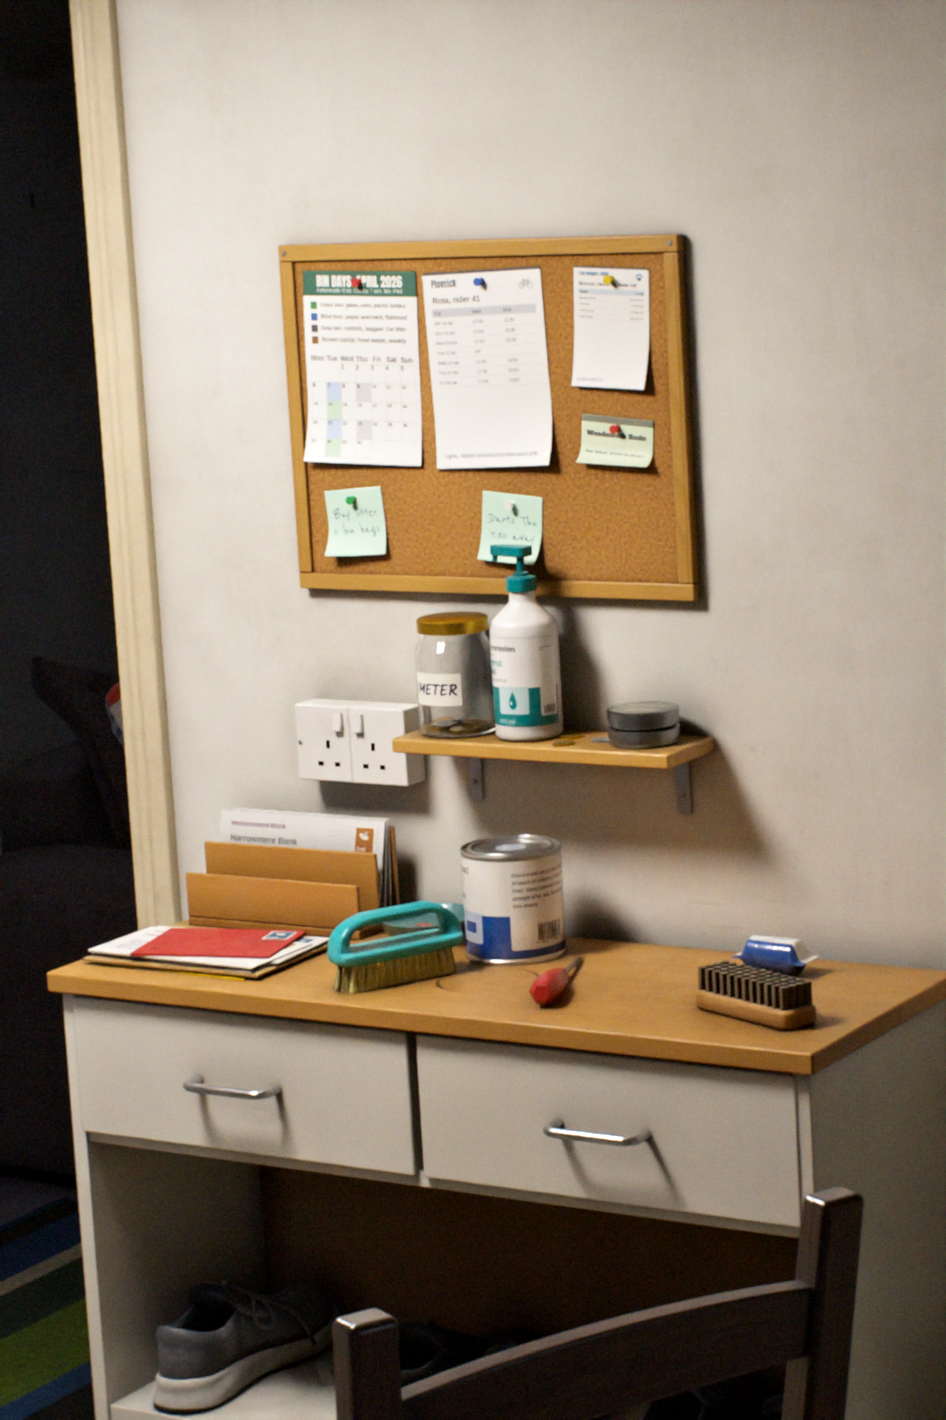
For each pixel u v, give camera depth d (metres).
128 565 4.150
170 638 4.154
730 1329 2.613
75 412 8.219
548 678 3.811
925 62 3.534
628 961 3.783
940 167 3.545
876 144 3.577
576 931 3.929
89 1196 3.919
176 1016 3.808
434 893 4.020
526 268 3.801
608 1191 3.556
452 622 3.840
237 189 3.994
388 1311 4.123
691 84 3.674
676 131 3.692
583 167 3.757
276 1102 3.757
